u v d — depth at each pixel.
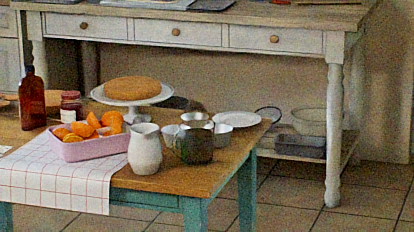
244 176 3.276
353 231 4.178
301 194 4.565
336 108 4.255
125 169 2.854
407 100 4.810
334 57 4.180
